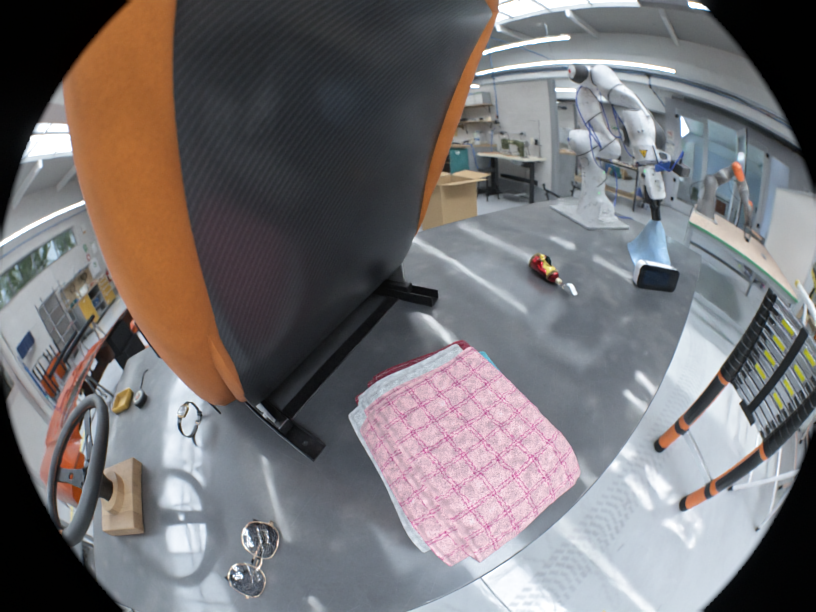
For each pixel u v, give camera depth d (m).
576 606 0.299
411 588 0.163
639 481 0.639
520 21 2.883
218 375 0.197
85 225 2.610
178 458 0.281
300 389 0.415
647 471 0.655
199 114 0.073
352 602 0.144
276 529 0.215
